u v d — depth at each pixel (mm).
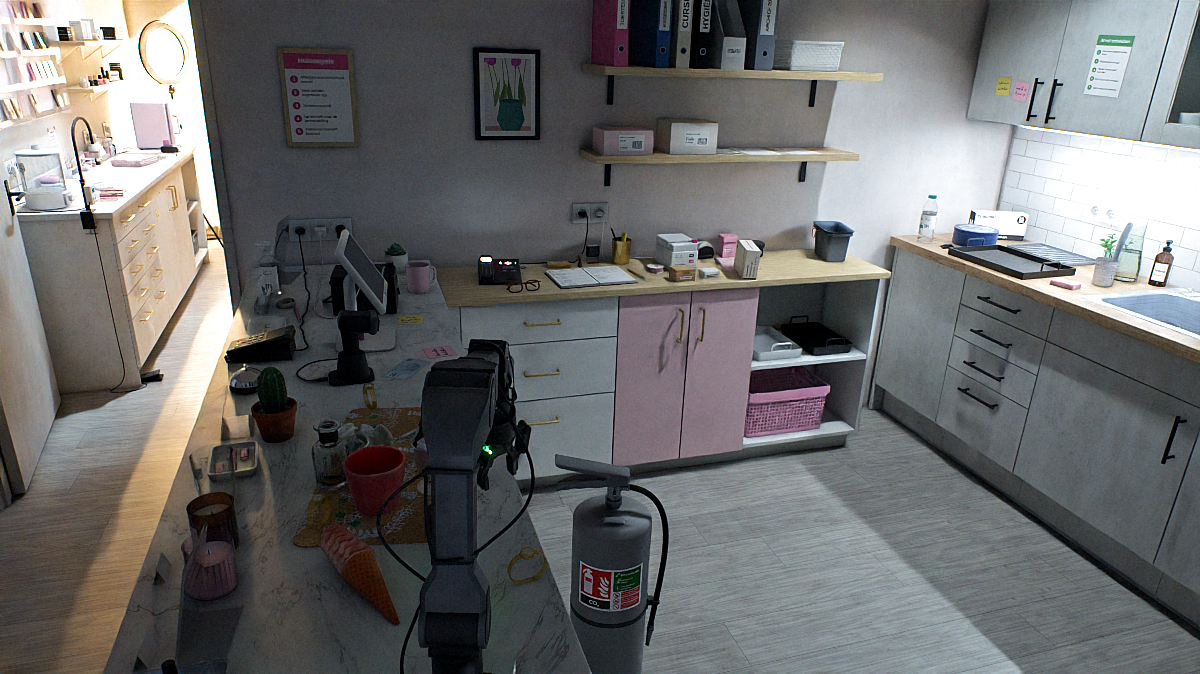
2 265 3111
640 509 1968
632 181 3200
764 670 2290
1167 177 3001
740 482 3272
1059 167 3455
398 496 1416
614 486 1917
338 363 1937
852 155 3215
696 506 3091
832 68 3050
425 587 941
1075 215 3397
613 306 2925
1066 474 2876
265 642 1111
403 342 2209
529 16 2853
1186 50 2592
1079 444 2813
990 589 2672
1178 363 2447
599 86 3021
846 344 3457
